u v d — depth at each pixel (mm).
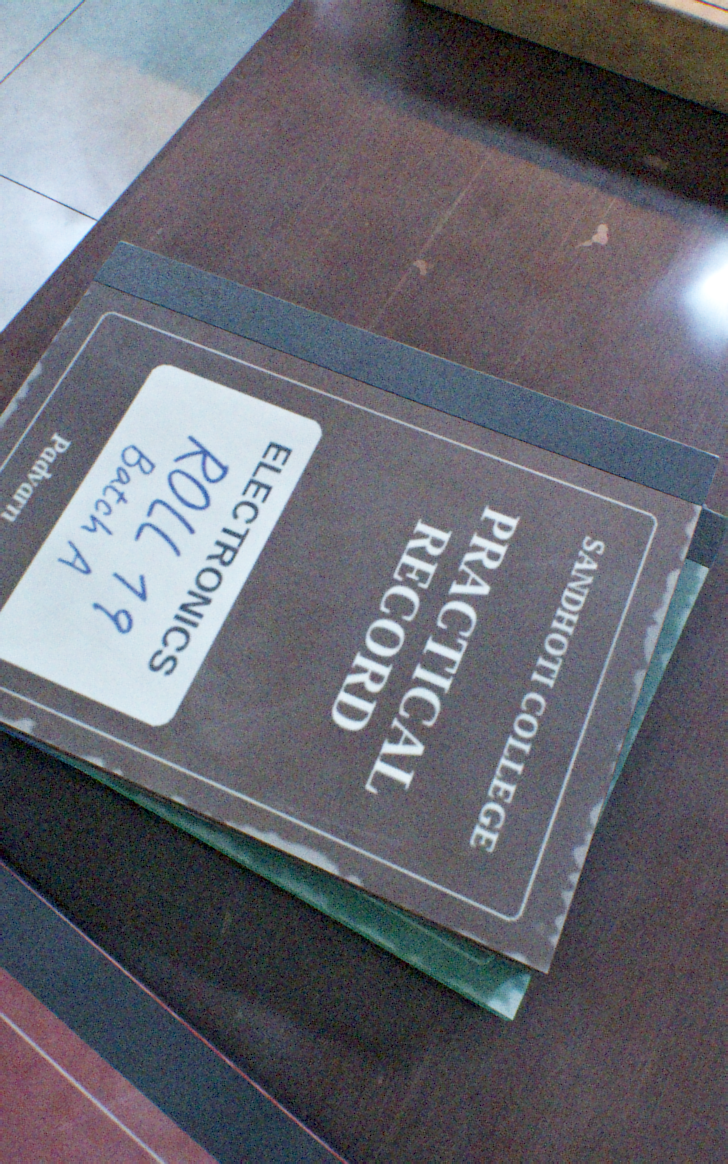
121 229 489
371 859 329
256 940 356
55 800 376
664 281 477
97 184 1495
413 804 336
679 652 400
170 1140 319
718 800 376
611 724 348
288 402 402
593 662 357
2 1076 326
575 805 336
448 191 500
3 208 1476
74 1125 320
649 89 530
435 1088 337
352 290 475
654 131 517
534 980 351
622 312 470
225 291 425
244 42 1622
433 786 339
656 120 521
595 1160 328
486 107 524
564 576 371
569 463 391
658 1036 343
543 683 354
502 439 395
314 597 367
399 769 341
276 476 388
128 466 390
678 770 381
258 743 345
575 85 531
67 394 403
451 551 375
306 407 401
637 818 374
